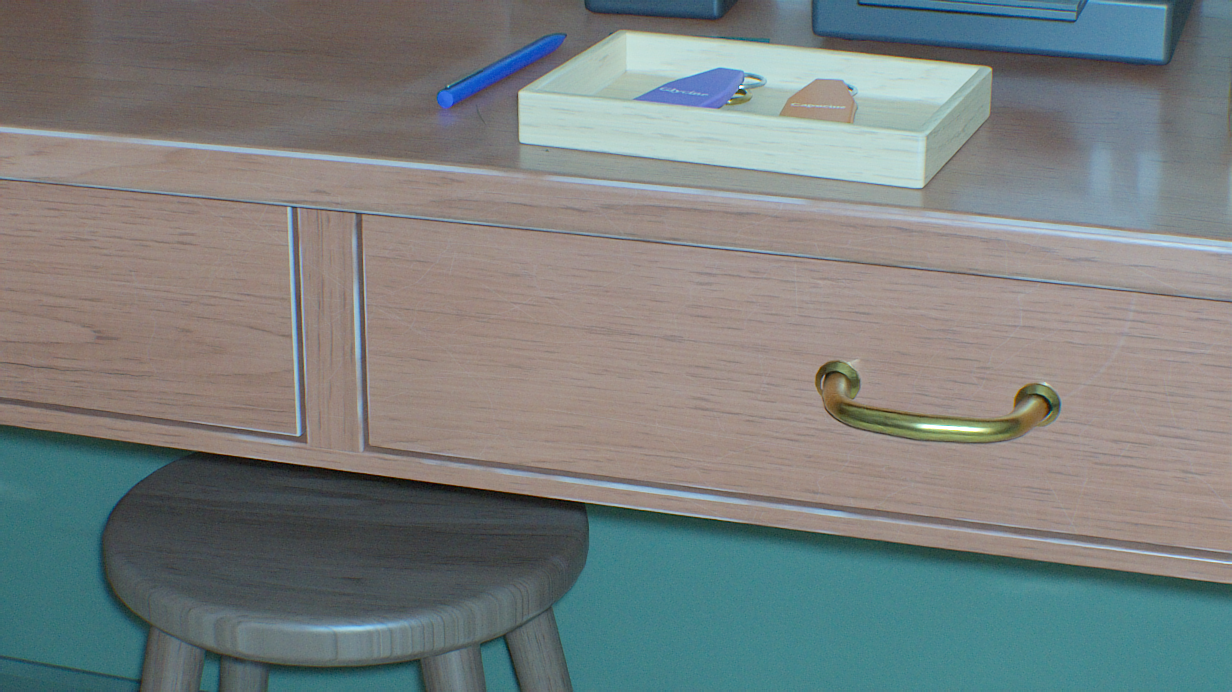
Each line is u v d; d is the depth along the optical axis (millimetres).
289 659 1393
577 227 1111
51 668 2041
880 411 1086
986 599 1778
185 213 1201
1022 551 1134
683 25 1370
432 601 1408
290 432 1226
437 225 1164
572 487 1191
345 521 1515
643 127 1126
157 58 1301
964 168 1119
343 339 1199
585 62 1202
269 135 1164
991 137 1167
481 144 1150
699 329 1143
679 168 1116
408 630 1393
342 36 1345
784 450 1151
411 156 1132
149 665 1465
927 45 1316
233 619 1392
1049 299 1089
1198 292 1038
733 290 1132
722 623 1848
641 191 1096
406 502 1540
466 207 1123
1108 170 1119
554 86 1169
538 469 1199
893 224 1067
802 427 1145
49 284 1238
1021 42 1295
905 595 1796
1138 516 1111
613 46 1234
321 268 1190
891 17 1311
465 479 1206
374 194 1134
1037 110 1213
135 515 1512
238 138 1159
